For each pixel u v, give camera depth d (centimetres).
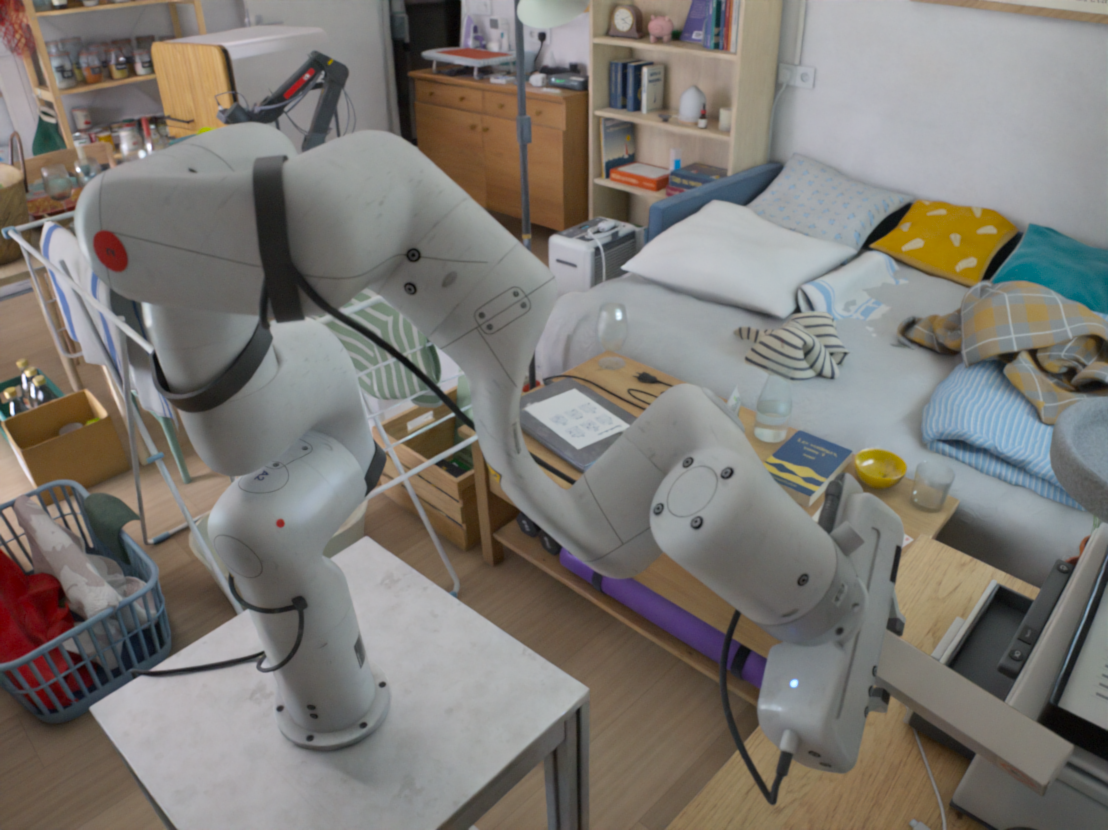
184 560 208.3
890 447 176.2
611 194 379.7
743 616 150.1
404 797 73.7
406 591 97.5
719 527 43.0
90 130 373.8
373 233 42.0
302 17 427.4
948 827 72.2
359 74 468.6
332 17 440.6
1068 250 247.8
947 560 104.5
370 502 230.6
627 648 185.1
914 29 267.9
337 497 69.2
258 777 74.9
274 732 79.5
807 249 247.6
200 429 58.8
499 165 383.3
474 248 46.5
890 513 58.4
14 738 158.8
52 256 163.3
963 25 256.1
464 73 388.0
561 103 343.6
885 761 78.9
